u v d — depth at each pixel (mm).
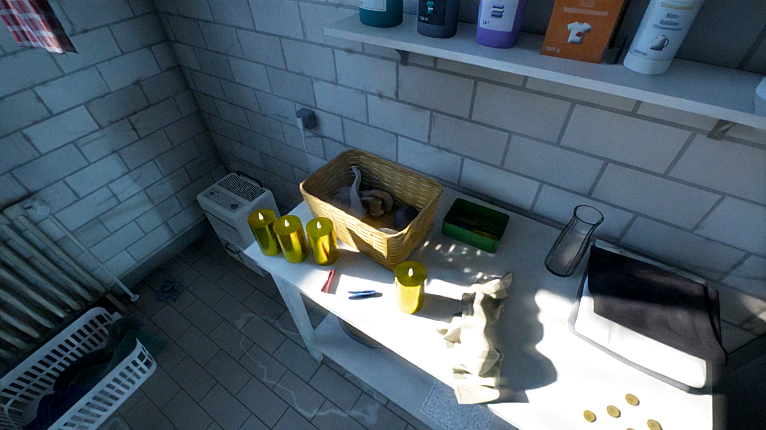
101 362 1569
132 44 1489
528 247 976
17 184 1333
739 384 1470
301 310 1255
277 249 968
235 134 1812
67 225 1541
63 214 1511
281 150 1651
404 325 815
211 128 1928
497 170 1029
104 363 1568
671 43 538
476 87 903
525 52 665
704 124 674
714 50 599
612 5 554
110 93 1490
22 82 1234
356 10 958
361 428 1404
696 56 618
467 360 703
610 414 663
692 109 518
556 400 687
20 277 1417
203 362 1616
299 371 1578
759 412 1386
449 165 1122
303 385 1533
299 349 1653
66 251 1576
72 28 1296
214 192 1714
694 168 732
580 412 670
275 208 1781
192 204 2067
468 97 934
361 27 805
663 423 649
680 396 682
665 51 548
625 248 947
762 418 1370
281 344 1673
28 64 1229
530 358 750
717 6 562
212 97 1707
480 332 718
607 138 797
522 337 785
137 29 1483
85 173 1525
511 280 875
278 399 1492
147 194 1808
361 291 874
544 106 834
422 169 1202
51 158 1398
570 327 780
